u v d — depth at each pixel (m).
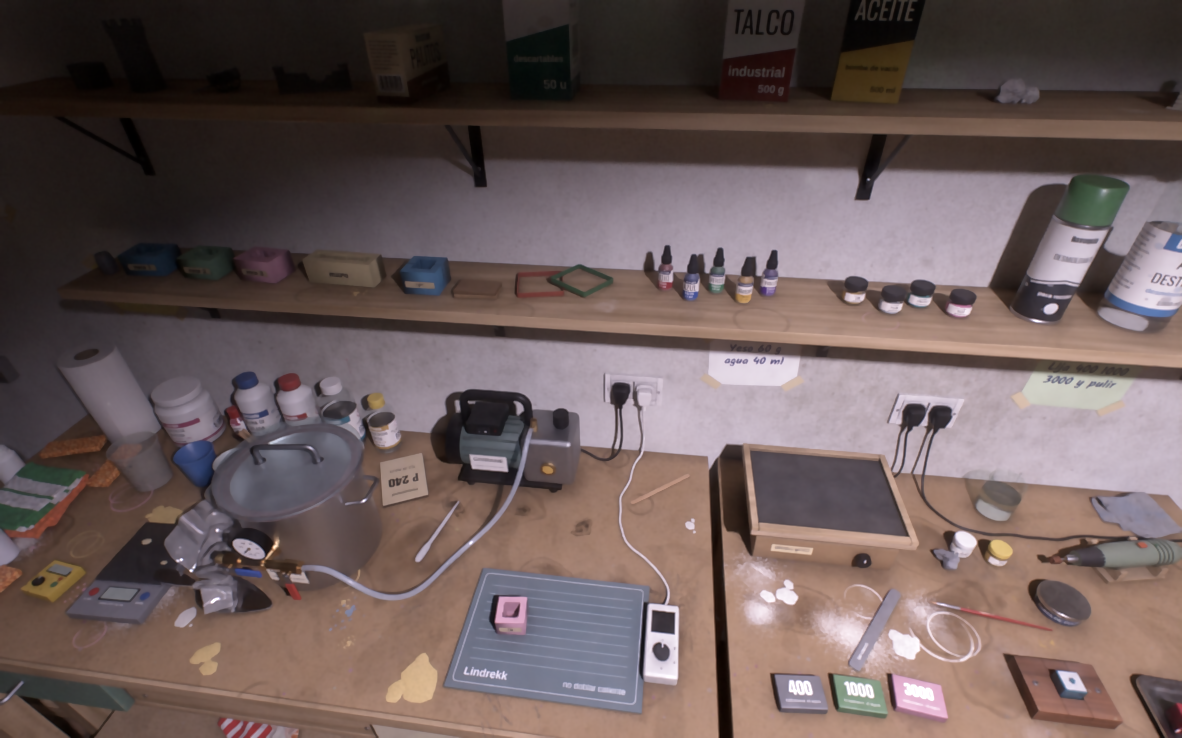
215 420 1.309
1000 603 0.971
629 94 0.791
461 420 1.164
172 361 1.318
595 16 0.812
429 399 1.282
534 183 0.964
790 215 0.939
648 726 0.822
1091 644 0.912
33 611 0.977
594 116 0.711
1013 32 0.760
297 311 0.948
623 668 0.885
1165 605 0.966
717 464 1.252
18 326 1.318
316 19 0.862
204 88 0.829
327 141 0.969
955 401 1.094
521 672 0.882
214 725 1.477
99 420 1.262
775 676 0.861
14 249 1.190
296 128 0.963
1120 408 1.066
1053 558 1.000
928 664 0.889
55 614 0.972
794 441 1.214
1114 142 0.818
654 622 0.922
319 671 0.890
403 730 0.873
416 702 0.851
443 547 1.075
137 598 0.974
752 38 0.706
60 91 0.852
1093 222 0.769
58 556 1.067
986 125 0.660
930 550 1.059
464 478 1.189
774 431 1.205
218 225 1.092
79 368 1.183
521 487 1.195
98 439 1.307
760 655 0.903
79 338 1.314
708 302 0.927
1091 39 0.754
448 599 0.988
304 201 1.039
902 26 0.677
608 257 1.025
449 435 1.148
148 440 1.324
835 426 1.177
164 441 1.321
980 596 0.982
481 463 1.152
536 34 0.718
